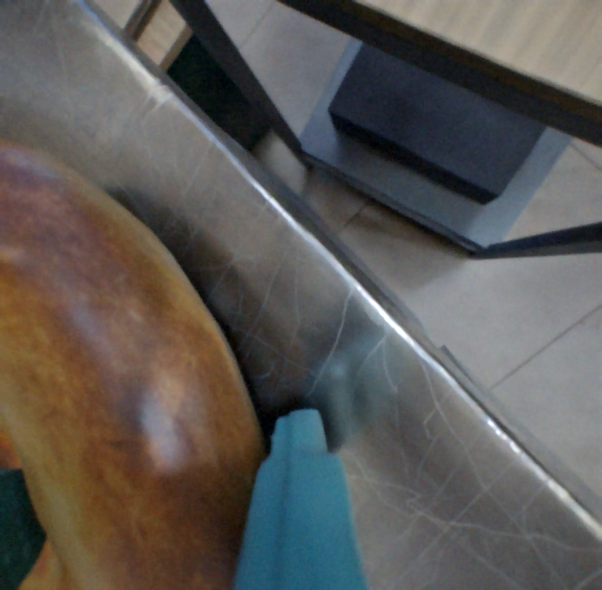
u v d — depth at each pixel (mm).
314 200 958
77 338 65
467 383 107
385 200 785
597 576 88
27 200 73
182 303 76
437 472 94
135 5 540
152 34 566
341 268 96
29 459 72
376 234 927
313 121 790
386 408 96
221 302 105
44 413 65
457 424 92
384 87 654
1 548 79
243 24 962
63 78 112
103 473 62
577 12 177
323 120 785
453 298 895
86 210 77
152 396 65
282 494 53
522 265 851
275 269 100
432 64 220
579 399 848
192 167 104
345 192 937
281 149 968
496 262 864
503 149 617
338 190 940
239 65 466
